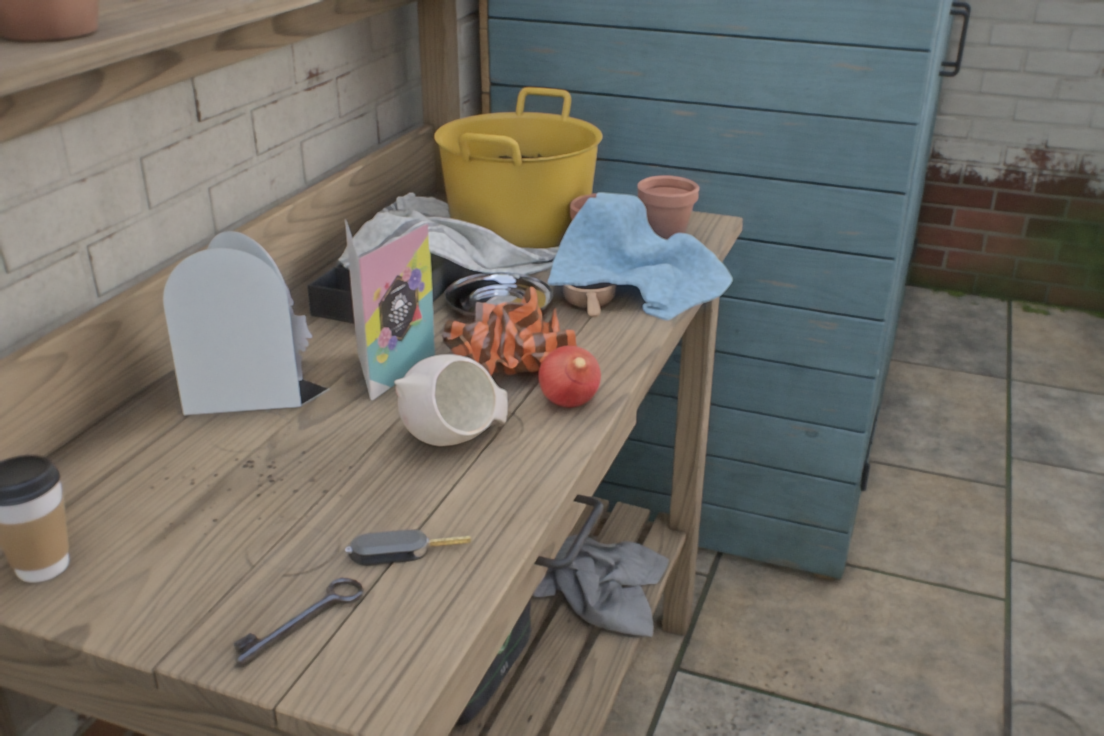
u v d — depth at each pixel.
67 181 1.180
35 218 1.144
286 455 1.143
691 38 1.893
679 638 2.163
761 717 1.979
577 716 1.636
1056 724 1.968
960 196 3.540
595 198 1.642
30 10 0.874
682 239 1.577
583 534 1.144
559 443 1.167
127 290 1.226
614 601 1.836
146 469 1.117
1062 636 2.175
